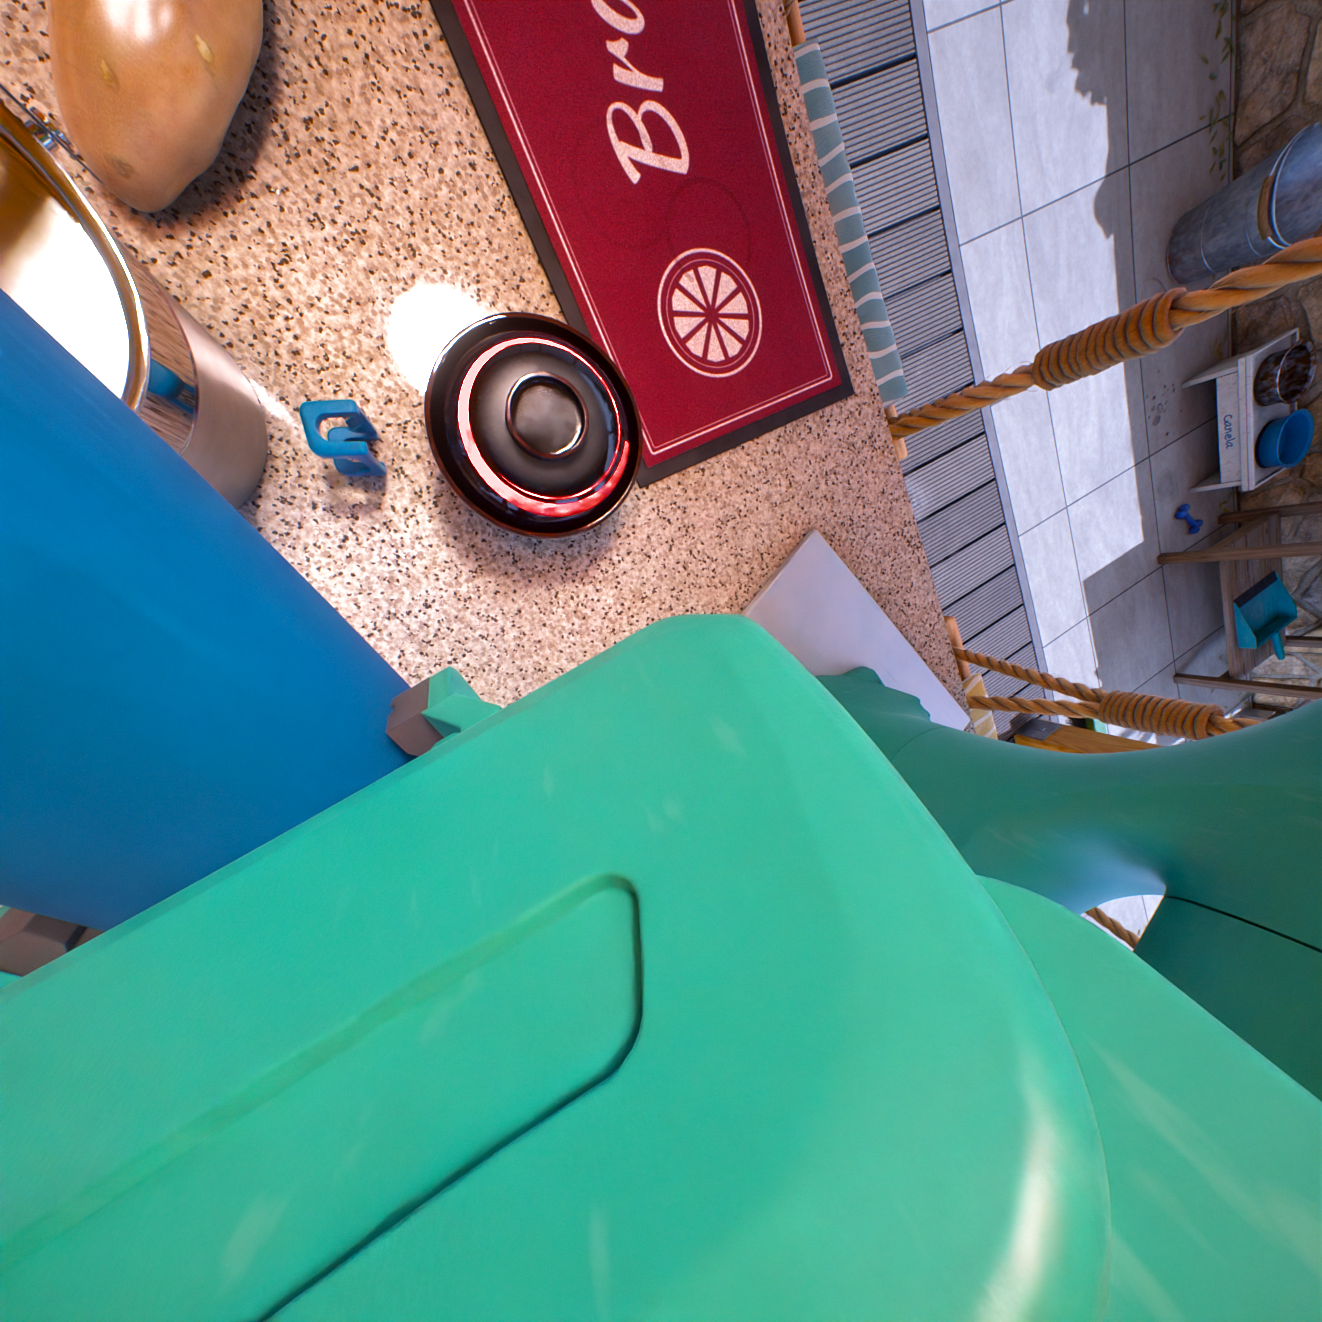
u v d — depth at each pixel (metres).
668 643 0.071
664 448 0.412
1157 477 2.056
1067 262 1.712
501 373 0.293
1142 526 2.078
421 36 0.325
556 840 0.052
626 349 0.390
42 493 0.068
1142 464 2.013
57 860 0.079
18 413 0.068
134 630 0.074
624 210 0.374
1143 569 2.127
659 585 0.435
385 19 0.318
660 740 0.057
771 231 0.414
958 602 1.800
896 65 1.416
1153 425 1.995
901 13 1.382
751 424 0.436
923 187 1.484
